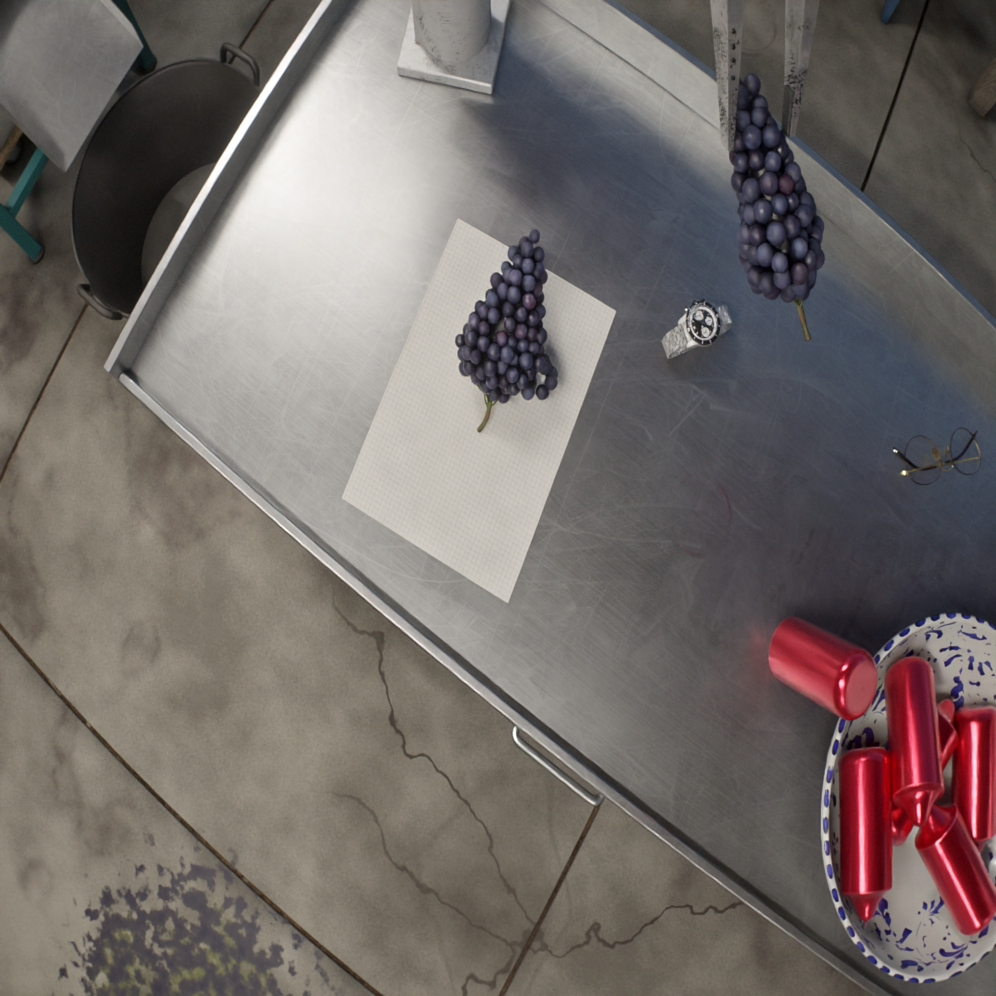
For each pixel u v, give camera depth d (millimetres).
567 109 987
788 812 879
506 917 1695
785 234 572
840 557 918
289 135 978
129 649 1757
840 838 800
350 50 996
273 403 932
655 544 917
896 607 911
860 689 759
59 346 1849
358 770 1732
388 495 919
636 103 990
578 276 957
